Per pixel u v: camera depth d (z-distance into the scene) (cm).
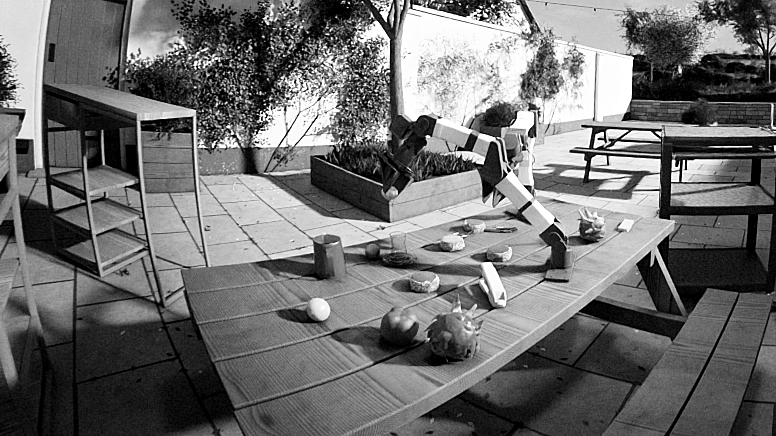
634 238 136.7
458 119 657.2
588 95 1162.5
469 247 115.9
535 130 157.8
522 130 136.8
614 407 113.6
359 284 77.4
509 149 122.1
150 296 73.6
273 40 348.7
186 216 163.6
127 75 178.2
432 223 300.9
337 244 79.6
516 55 834.1
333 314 60.9
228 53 291.5
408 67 545.4
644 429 66.3
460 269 99.0
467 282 92.2
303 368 40.3
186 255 122.5
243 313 46.5
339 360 46.8
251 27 319.2
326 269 75.0
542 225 107.7
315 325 54.5
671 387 83.3
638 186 493.2
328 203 292.6
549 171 556.9
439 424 89.3
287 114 365.5
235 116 291.4
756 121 1335.6
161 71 205.3
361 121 460.7
